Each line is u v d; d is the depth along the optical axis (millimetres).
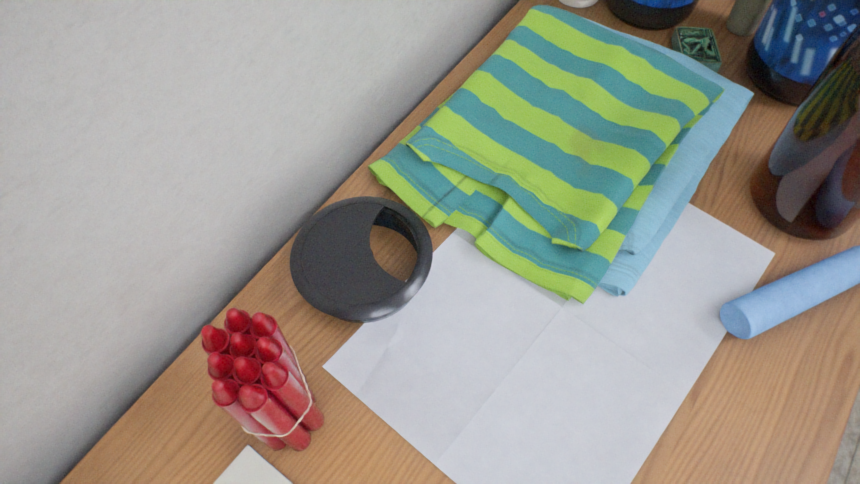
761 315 352
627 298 386
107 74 255
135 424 351
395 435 345
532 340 373
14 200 246
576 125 436
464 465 334
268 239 426
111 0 239
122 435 347
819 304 382
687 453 336
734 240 407
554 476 330
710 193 429
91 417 357
